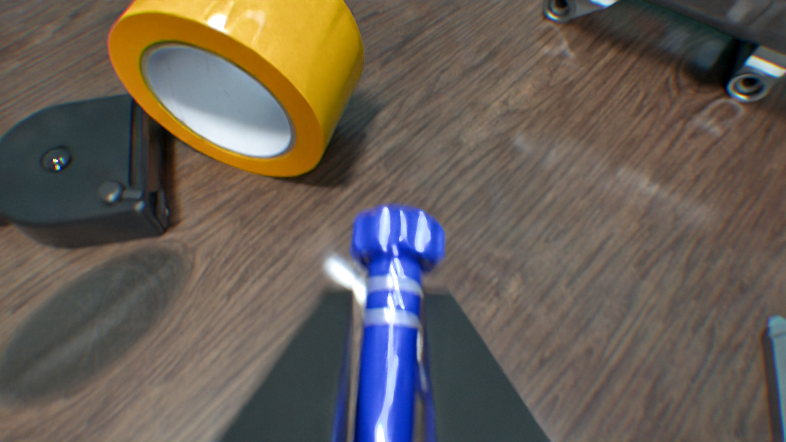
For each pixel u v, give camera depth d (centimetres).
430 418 7.3
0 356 25.0
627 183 32.6
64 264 27.4
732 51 39.0
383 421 8.2
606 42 38.4
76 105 28.7
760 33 30.7
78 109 28.5
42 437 23.5
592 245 30.3
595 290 29.0
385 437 8.1
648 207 31.8
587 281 29.2
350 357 9.1
